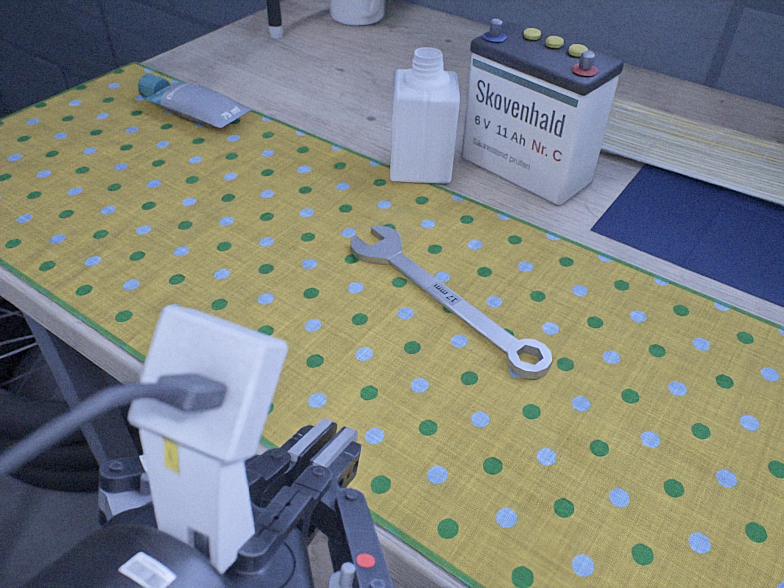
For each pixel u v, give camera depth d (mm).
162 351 197
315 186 657
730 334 520
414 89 605
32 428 1251
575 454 441
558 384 483
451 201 641
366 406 467
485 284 558
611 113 756
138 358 496
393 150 635
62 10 1582
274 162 686
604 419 461
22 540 1339
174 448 197
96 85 802
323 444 321
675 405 470
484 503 415
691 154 693
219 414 190
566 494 420
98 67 1627
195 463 197
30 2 1645
